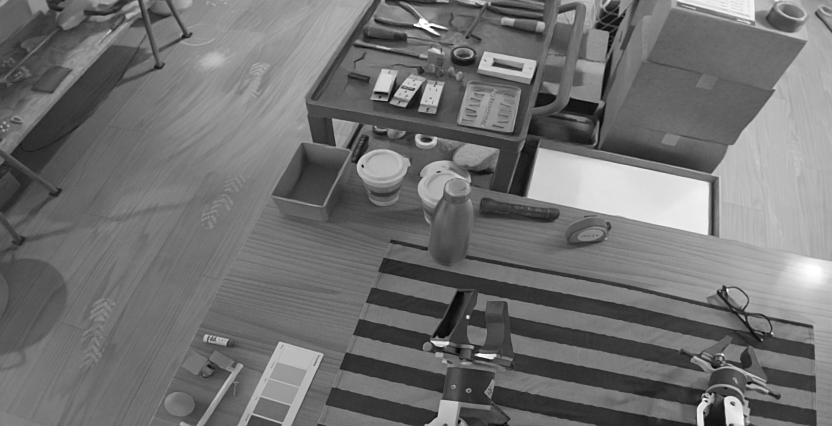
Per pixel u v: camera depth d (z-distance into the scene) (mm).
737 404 792
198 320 1796
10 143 1820
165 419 918
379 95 1195
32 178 1914
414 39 1343
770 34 1466
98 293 1832
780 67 1550
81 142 2208
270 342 1008
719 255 1142
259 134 2252
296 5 2752
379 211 1176
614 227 1173
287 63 2498
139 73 2448
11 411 1586
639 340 1031
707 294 1090
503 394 968
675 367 1002
